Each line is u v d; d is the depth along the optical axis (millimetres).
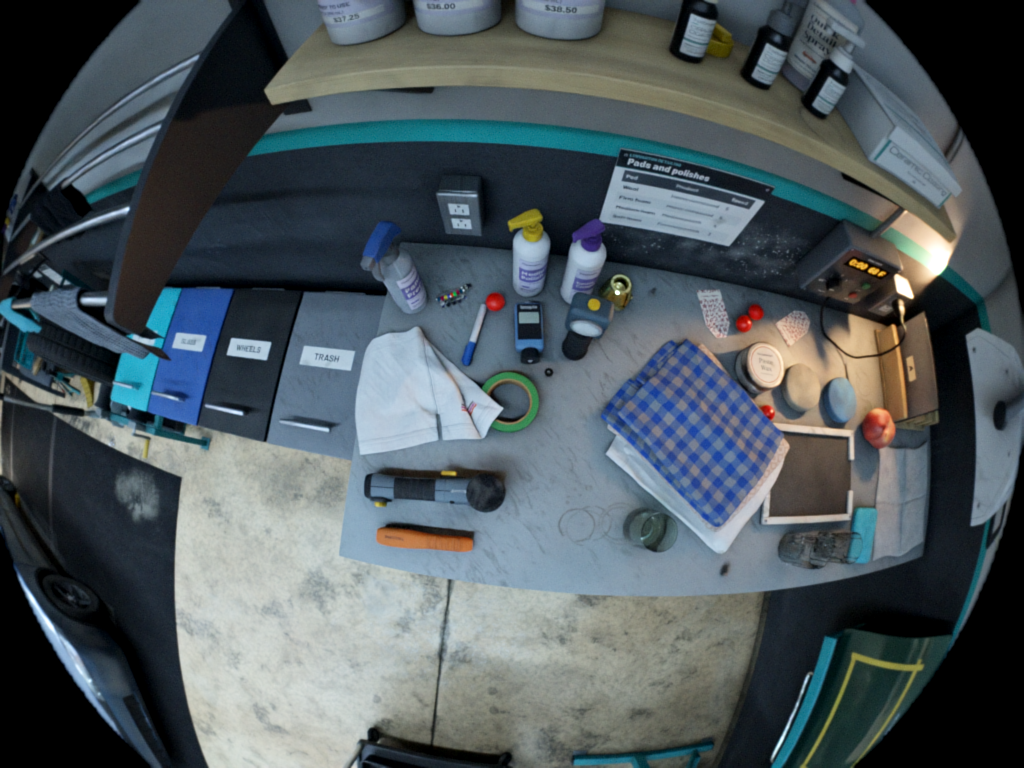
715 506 627
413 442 702
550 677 1335
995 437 137
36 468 1539
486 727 1271
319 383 934
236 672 1305
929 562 539
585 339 645
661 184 550
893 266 469
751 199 526
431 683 1333
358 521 670
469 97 447
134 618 1327
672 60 258
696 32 222
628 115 440
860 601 797
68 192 309
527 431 708
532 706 1298
